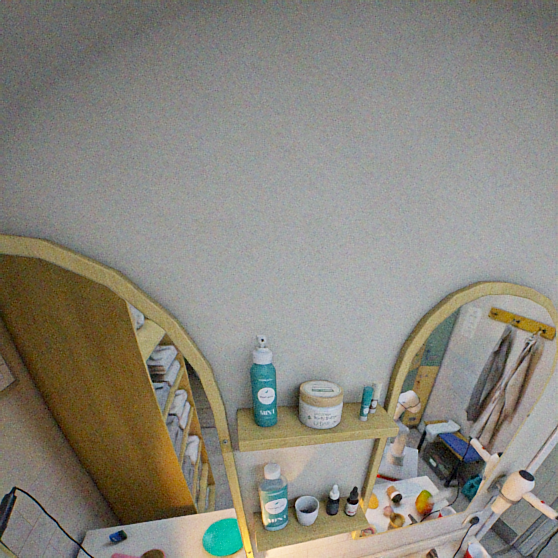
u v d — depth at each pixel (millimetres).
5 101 182
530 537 2184
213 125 247
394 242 392
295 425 464
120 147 231
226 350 413
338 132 286
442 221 392
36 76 180
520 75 288
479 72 277
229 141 261
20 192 219
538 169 378
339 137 290
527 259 480
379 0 215
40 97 187
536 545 2148
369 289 427
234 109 244
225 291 361
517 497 962
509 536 2330
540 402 810
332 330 451
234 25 200
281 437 431
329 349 472
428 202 369
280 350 443
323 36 223
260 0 194
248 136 264
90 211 255
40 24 169
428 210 376
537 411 837
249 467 583
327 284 401
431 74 269
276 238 341
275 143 276
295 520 682
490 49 263
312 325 435
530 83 296
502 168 364
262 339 365
